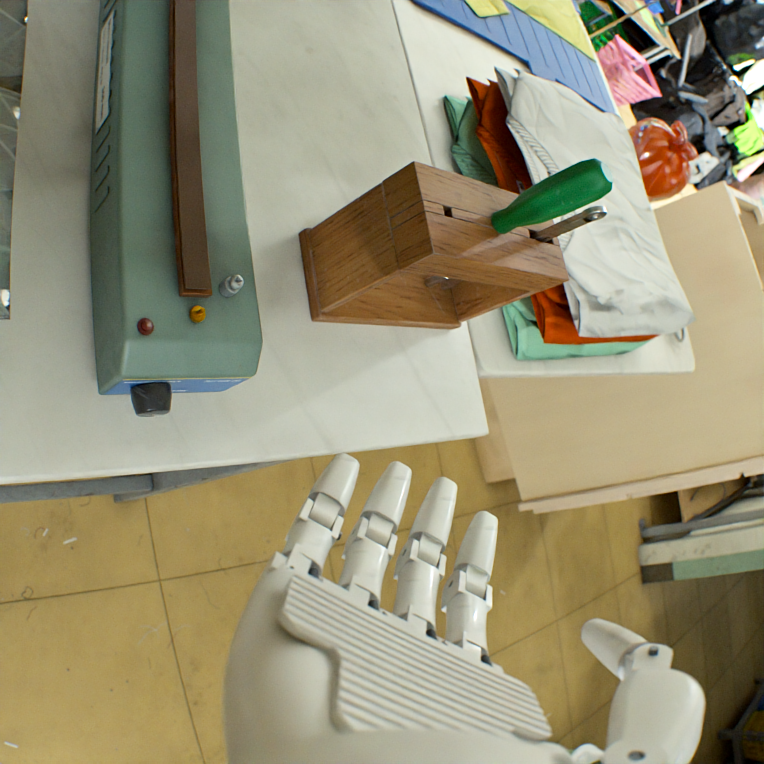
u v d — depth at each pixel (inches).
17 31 13.50
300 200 19.06
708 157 146.90
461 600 8.41
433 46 31.16
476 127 28.08
